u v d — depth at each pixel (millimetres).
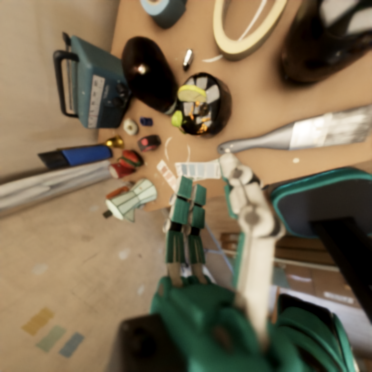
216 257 1881
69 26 205
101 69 203
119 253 1239
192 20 164
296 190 572
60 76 195
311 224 596
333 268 655
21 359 623
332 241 476
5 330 616
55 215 941
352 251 408
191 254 87
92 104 258
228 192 64
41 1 162
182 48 190
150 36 205
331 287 741
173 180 394
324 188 502
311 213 584
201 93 125
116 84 242
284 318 135
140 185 460
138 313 1209
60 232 937
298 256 802
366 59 106
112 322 1024
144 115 315
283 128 166
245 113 191
